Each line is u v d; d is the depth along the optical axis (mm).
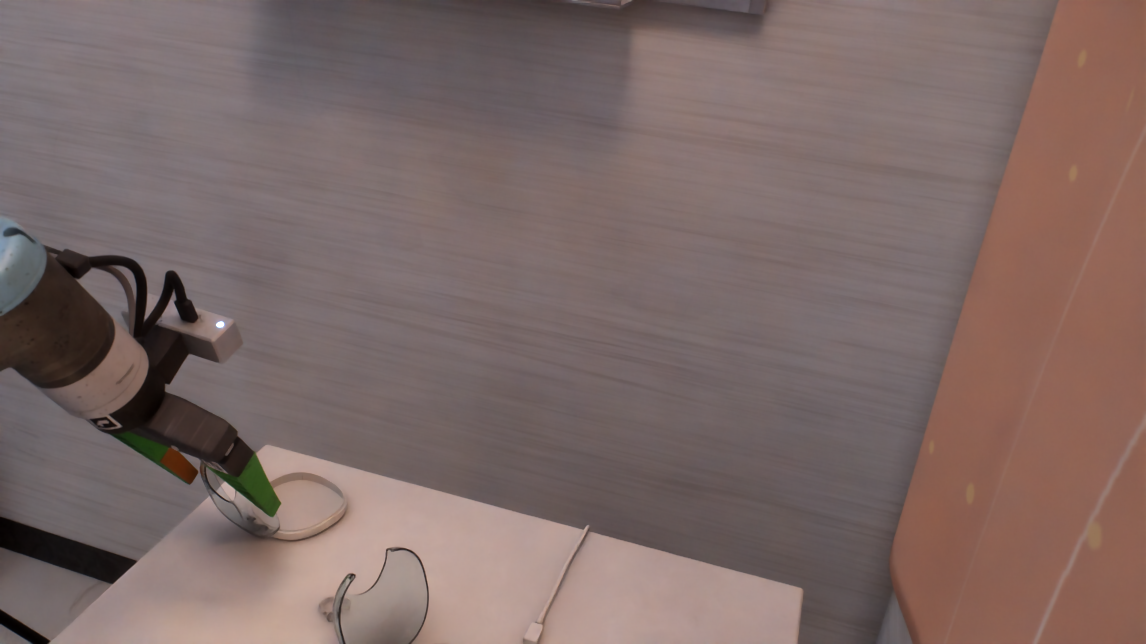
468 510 882
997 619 451
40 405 1615
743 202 1092
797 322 1133
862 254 1074
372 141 1206
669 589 809
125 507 1659
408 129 1183
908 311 1086
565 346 1245
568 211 1163
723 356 1181
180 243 1371
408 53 1141
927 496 726
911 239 1051
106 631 715
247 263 1349
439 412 1355
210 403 1488
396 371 1348
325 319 1348
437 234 1234
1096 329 393
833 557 1255
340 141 1220
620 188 1130
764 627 777
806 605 1301
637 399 1245
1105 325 385
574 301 1213
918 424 1140
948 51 960
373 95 1178
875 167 1030
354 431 1420
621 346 1220
